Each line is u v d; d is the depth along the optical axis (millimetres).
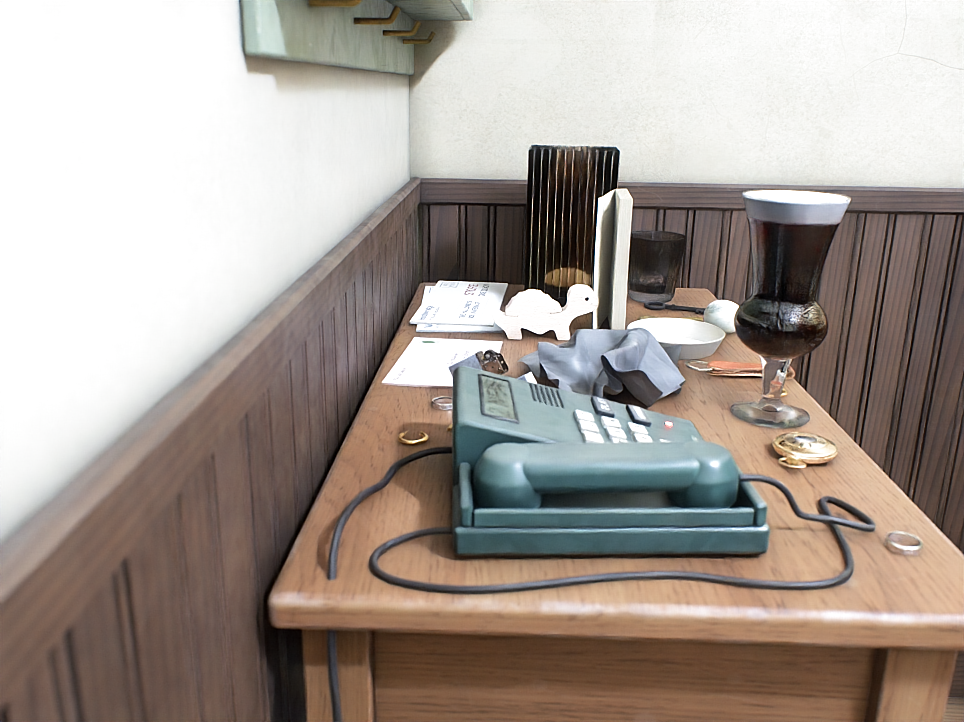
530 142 1320
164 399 384
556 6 1261
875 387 1405
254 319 517
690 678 552
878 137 1300
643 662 549
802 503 627
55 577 272
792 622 496
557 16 1265
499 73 1292
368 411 791
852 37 1260
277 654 570
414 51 1286
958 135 1296
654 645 545
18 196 278
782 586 516
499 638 548
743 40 1267
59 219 303
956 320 1368
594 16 1264
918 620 495
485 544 538
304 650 541
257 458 513
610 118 1305
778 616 497
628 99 1296
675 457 549
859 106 1288
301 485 628
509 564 541
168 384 405
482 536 536
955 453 1437
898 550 559
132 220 362
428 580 522
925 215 1325
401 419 774
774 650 543
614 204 1092
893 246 1337
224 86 473
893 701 538
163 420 363
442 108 1309
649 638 503
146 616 359
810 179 1322
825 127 1299
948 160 1307
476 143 1323
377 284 964
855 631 496
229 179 485
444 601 503
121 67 348
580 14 1264
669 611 499
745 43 1268
